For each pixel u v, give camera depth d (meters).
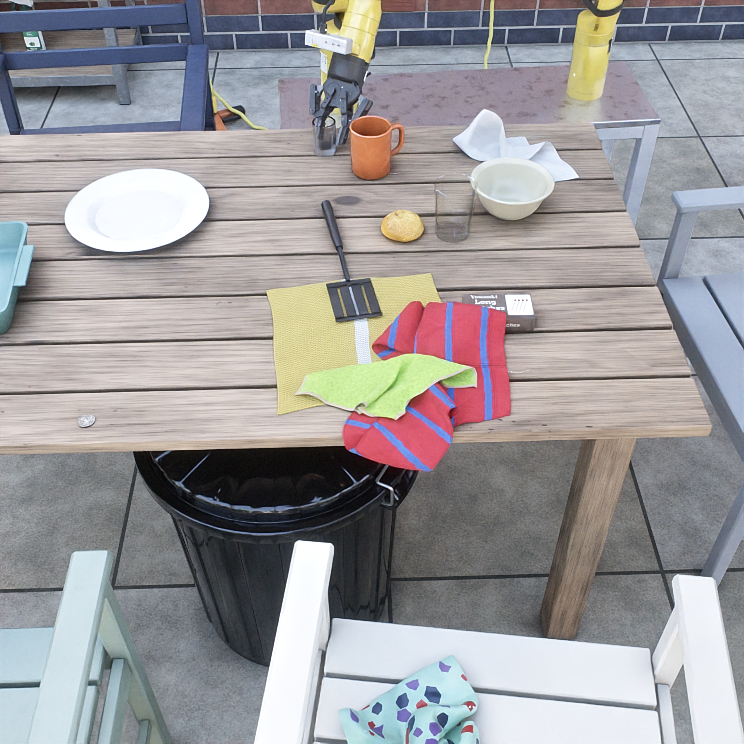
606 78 2.365
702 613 1.187
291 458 1.452
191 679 1.805
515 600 1.925
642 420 1.294
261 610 1.629
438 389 1.295
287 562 1.503
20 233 1.563
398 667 1.350
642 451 2.213
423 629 1.394
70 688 1.121
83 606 1.201
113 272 1.542
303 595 1.211
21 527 2.067
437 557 2.003
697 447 2.221
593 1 3.642
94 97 3.483
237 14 3.638
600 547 1.622
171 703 1.770
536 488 2.136
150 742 1.615
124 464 2.196
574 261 1.554
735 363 1.802
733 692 1.111
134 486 2.148
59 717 1.095
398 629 1.394
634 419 1.296
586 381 1.350
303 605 1.200
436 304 1.444
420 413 1.299
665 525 2.059
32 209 1.675
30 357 1.395
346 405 1.315
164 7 2.314
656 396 1.328
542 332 1.439
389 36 3.718
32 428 1.292
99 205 1.668
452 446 2.229
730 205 1.856
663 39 3.761
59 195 1.707
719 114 3.358
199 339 1.428
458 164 1.773
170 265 1.554
